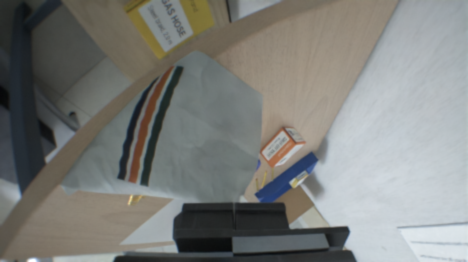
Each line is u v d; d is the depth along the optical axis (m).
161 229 0.513
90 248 0.319
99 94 0.809
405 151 0.549
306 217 2.451
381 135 0.599
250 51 0.215
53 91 0.605
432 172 0.500
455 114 0.346
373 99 0.531
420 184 0.571
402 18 0.305
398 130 0.524
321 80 0.392
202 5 0.575
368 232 1.164
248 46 0.206
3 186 0.651
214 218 0.103
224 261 0.081
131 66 0.636
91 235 0.291
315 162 0.936
